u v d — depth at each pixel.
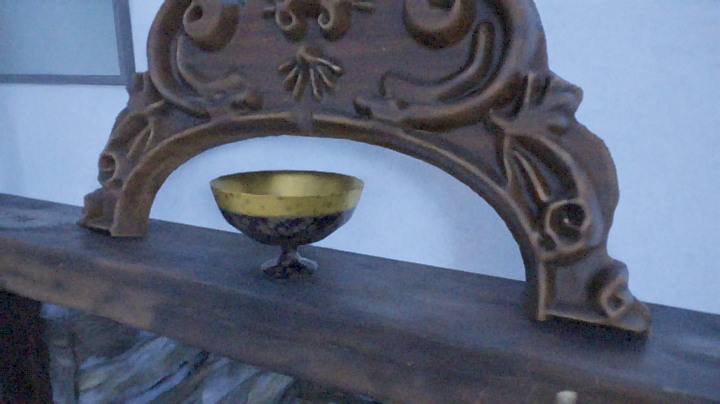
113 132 0.532
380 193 0.496
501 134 0.372
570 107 0.357
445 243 0.477
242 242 0.546
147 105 0.511
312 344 0.395
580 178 0.344
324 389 1.273
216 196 0.411
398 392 0.368
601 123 0.401
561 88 0.358
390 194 0.491
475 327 0.358
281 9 0.434
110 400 0.757
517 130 0.360
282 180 0.511
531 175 0.364
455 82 0.385
